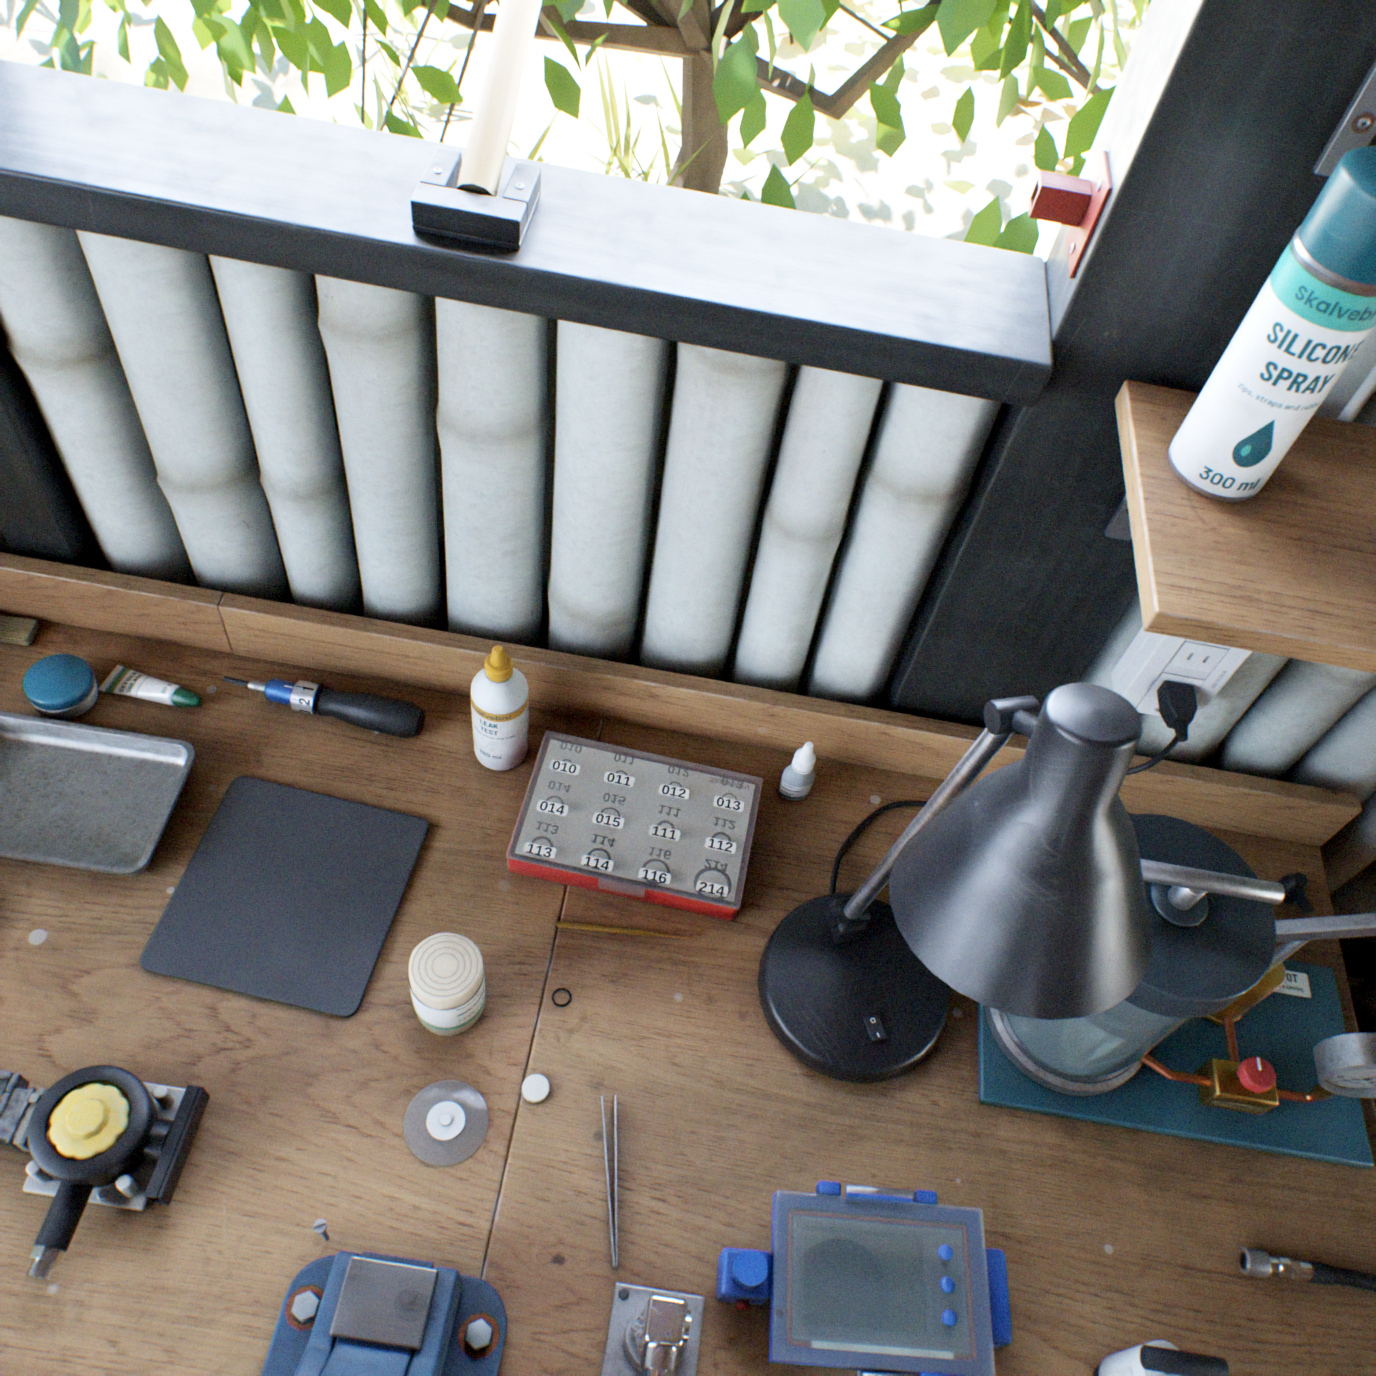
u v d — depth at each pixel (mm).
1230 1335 854
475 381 841
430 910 968
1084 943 601
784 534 925
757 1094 913
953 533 939
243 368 870
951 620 969
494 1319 788
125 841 965
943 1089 934
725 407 833
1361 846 1177
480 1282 801
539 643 1123
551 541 1015
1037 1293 854
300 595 1071
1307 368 610
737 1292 788
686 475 897
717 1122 897
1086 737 556
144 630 1077
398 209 738
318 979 918
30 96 759
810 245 772
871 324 730
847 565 968
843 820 1069
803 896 1018
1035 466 829
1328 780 1099
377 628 1042
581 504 931
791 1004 936
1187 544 664
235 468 958
